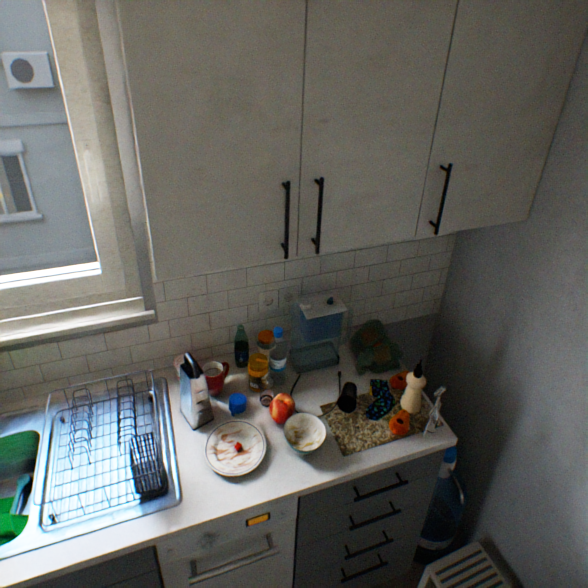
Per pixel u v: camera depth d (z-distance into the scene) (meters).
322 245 1.293
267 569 1.542
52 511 1.239
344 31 1.027
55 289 1.495
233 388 1.641
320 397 1.621
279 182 1.152
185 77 0.961
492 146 1.329
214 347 1.753
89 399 1.477
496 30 1.154
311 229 1.254
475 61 1.176
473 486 2.026
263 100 1.040
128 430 1.484
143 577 1.310
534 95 1.292
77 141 1.305
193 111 0.999
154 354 1.673
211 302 1.648
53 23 1.156
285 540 1.492
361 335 1.834
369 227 1.319
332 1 0.987
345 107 1.115
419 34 1.090
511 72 1.229
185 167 1.053
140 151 1.002
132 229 1.423
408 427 1.498
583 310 1.379
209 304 1.649
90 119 1.289
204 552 1.368
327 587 1.745
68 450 1.305
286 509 1.399
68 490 1.310
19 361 1.502
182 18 0.907
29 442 1.486
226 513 1.267
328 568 1.673
